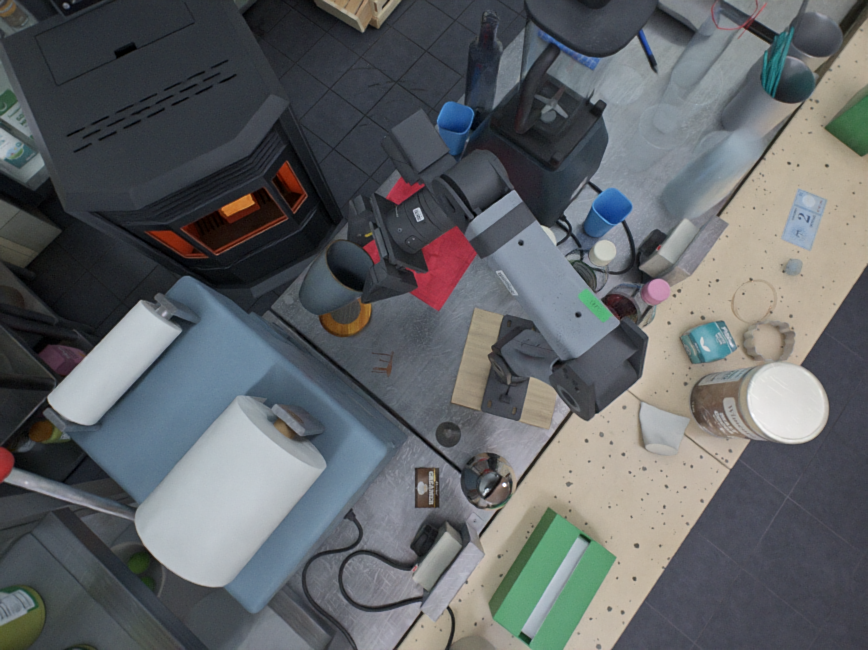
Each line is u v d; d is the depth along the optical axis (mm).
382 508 883
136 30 1221
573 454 919
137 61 1201
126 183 1132
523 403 893
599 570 812
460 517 879
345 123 2024
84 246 1920
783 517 1684
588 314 473
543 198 867
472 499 724
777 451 1730
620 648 1603
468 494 727
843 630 1608
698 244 826
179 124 1163
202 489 408
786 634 1607
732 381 818
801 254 998
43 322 1604
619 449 920
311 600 846
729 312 974
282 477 422
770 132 1035
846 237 1004
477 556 726
